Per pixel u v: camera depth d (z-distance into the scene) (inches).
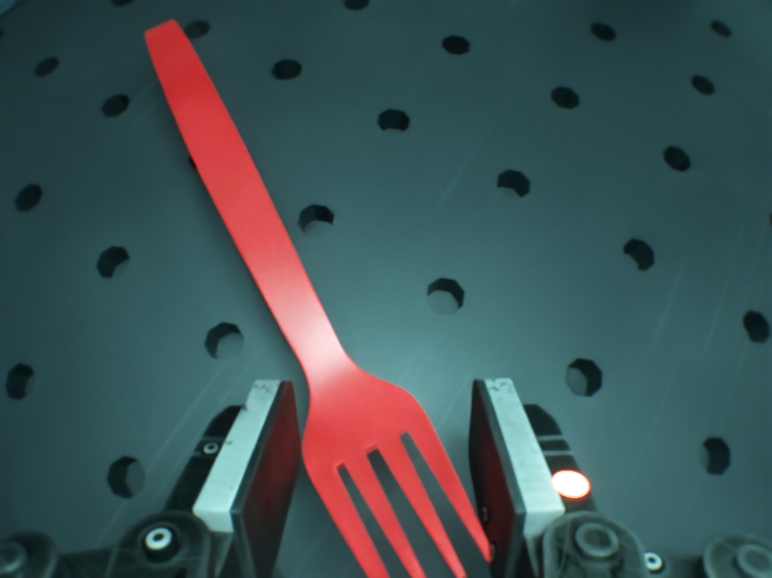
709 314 6.18
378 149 6.98
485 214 6.63
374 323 6.06
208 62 7.56
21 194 6.73
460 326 6.06
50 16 8.08
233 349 6.38
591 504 2.55
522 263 6.38
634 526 5.23
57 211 6.55
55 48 7.75
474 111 7.27
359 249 6.41
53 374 5.72
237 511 2.37
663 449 5.55
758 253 6.54
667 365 5.92
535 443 2.85
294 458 3.74
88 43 7.77
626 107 7.42
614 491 5.38
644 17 8.27
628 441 5.58
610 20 8.18
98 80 7.44
